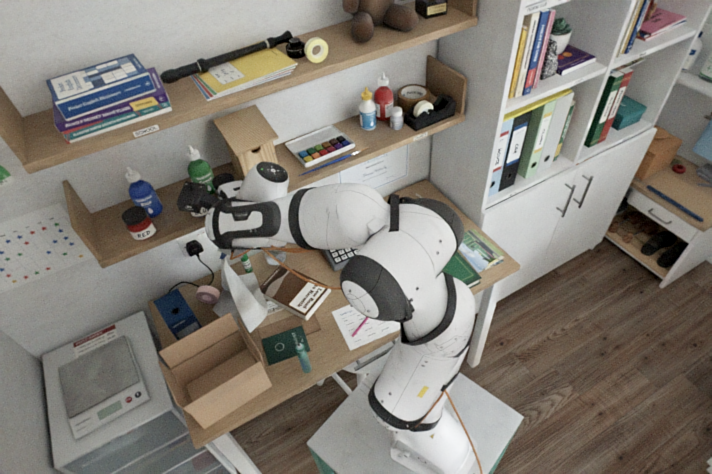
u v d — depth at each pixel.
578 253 2.331
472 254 1.544
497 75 1.261
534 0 1.113
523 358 2.057
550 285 2.315
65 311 1.375
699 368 1.979
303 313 1.390
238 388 1.176
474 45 1.291
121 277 1.401
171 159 1.237
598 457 1.763
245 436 1.894
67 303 1.361
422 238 0.646
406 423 0.818
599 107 1.665
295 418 1.932
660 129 2.095
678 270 2.191
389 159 1.673
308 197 0.740
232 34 1.111
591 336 2.111
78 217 1.061
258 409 1.226
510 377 2.000
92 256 1.302
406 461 1.093
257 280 1.523
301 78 1.055
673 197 2.061
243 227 0.821
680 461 1.738
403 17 1.127
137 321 1.476
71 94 0.879
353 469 1.097
